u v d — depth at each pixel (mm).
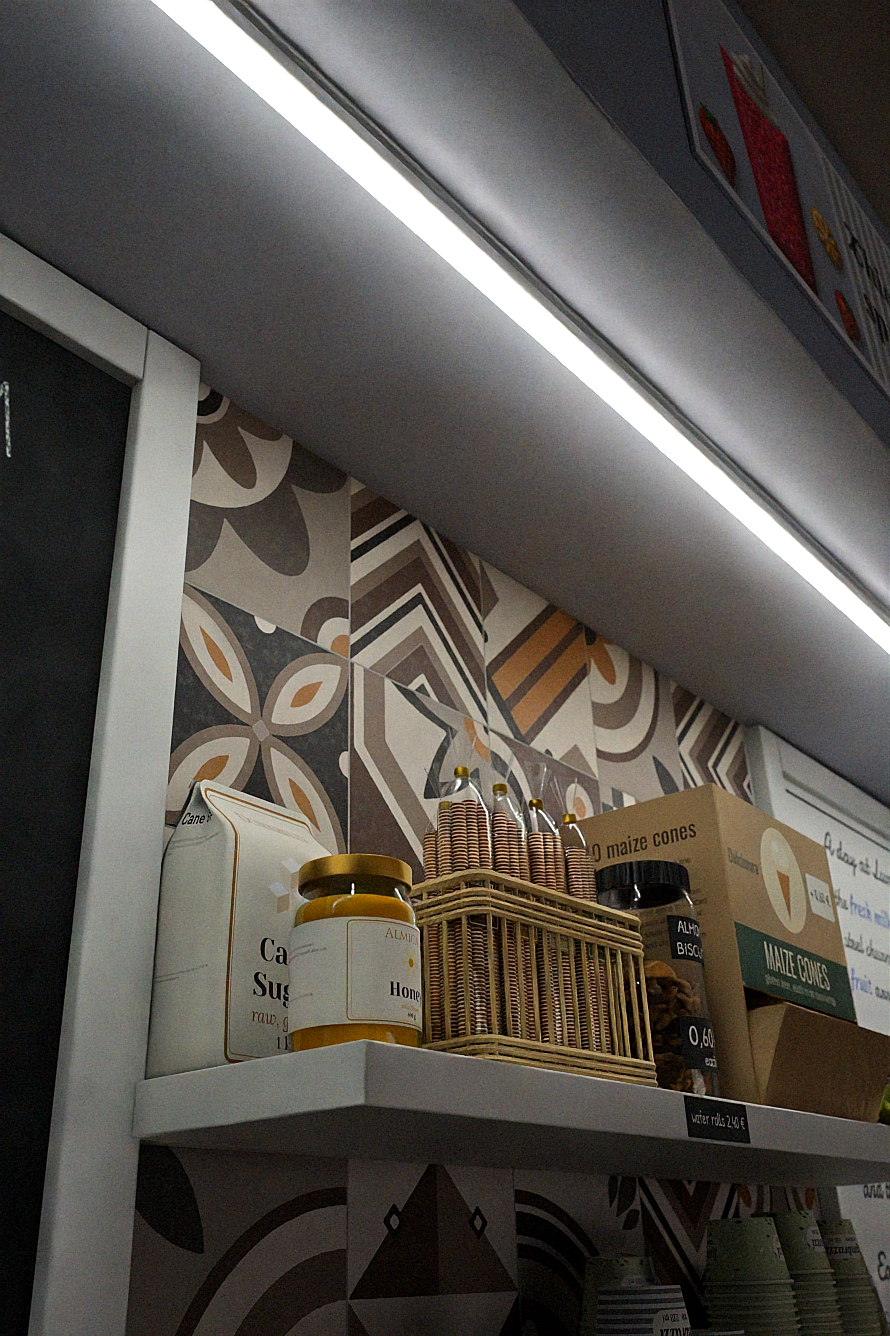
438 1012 956
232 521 1092
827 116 1535
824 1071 1167
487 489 1290
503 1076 760
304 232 966
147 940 840
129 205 936
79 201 931
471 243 948
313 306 1040
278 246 978
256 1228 864
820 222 1323
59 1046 778
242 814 895
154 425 1014
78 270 994
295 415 1170
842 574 1461
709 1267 1019
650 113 962
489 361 1109
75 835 840
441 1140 847
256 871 849
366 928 757
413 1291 962
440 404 1162
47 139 879
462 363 1110
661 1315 861
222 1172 857
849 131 1556
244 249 980
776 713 1837
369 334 1073
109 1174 759
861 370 1266
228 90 848
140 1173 806
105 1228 745
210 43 784
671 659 1664
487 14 802
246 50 789
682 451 1193
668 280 1024
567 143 896
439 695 1258
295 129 878
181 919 843
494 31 813
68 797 846
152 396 1024
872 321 1371
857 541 1405
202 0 757
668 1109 898
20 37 807
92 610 918
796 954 1250
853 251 1419
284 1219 886
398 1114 702
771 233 1127
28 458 917
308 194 932
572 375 1130
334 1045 690
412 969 767
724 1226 1021
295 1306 868
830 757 2004
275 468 1166
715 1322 995
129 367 1013
